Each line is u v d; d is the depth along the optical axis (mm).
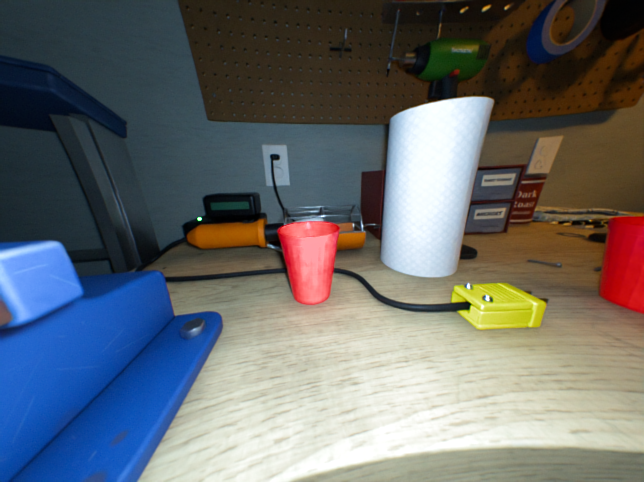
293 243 207
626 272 236
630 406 152
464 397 145
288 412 136
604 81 618
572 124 667
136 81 501
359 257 374
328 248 218
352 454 117
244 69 496
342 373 159
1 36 472
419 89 556
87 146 434
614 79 620
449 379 155
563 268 328
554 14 507
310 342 187
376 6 498
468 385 152
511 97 595
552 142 669
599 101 632
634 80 628
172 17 480
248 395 146
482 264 340
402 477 123
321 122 547
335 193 630
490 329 203
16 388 109
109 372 145
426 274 298
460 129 242
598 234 442
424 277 299
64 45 479
